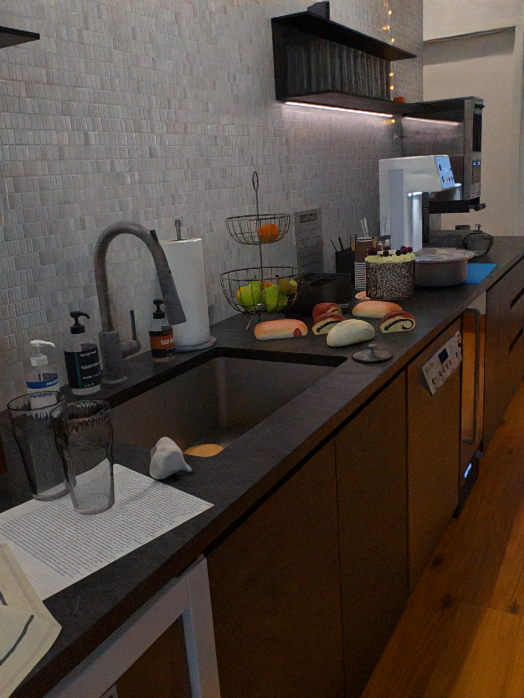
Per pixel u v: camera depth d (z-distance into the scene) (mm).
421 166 2883
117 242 1647
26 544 848
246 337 1853
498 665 1747
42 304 1450
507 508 2524
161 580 784
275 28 2252
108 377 1509
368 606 1548
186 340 1753
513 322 3221
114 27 1583
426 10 4688
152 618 774
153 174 1750
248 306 1897
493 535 2350
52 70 1427
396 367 1539
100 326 1615
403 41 3453
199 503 923
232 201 2102
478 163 3430
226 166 2057
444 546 2304
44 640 659
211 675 901
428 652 1811
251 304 1892
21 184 1377
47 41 1410
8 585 760
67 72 1465
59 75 1445
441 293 2277
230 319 2101
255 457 1061
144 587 756
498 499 2595
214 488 965
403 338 1723
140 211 1715
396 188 2961
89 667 685
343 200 2900
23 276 1399
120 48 1606
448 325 2081
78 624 686
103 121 1574
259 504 1040
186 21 1827
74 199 1510
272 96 2280
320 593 1280
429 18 4692
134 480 1008
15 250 1376
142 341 1760
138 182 1700
